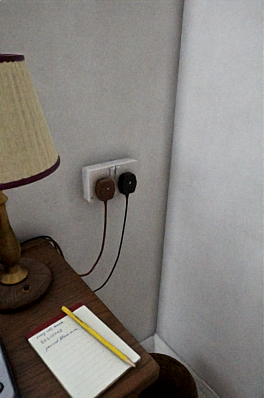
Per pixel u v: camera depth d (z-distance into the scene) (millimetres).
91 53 654
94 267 833
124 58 707
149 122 824
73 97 667
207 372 1049
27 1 544
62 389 400
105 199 756
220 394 1022
